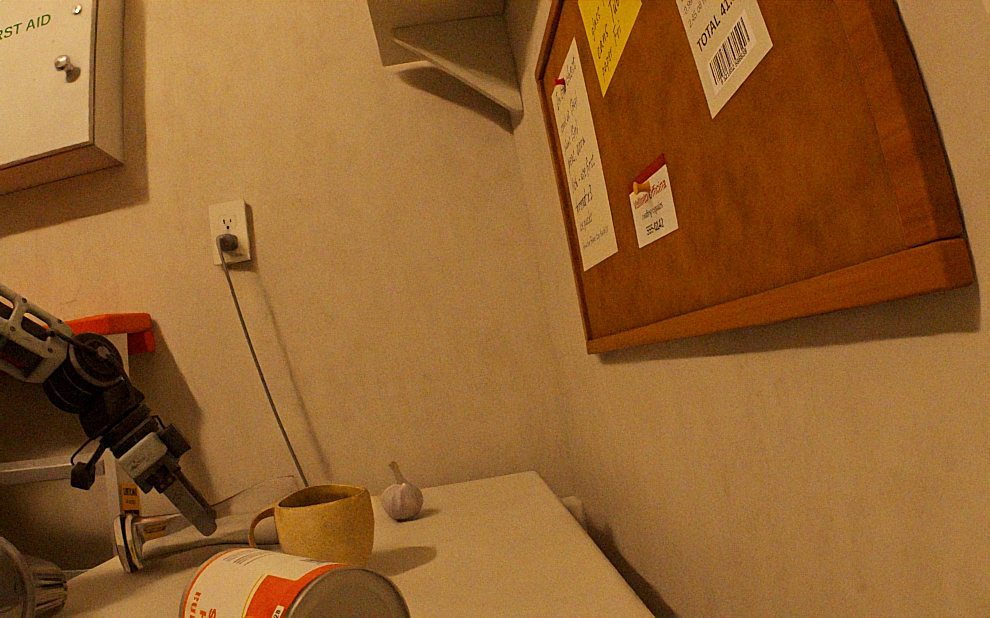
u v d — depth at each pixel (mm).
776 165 266
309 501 596
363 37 1148
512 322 1101
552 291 1001
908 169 174
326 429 1073
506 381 1090
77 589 578
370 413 1078
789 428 308
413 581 517
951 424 186
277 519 531
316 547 515
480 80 980
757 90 269
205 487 1055
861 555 248
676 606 551
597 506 891
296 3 1153
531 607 417
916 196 173
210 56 1137
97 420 628
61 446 1052
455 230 1114
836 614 271
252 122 1125
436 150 1129
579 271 726
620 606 390
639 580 688
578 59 565
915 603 209
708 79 313
